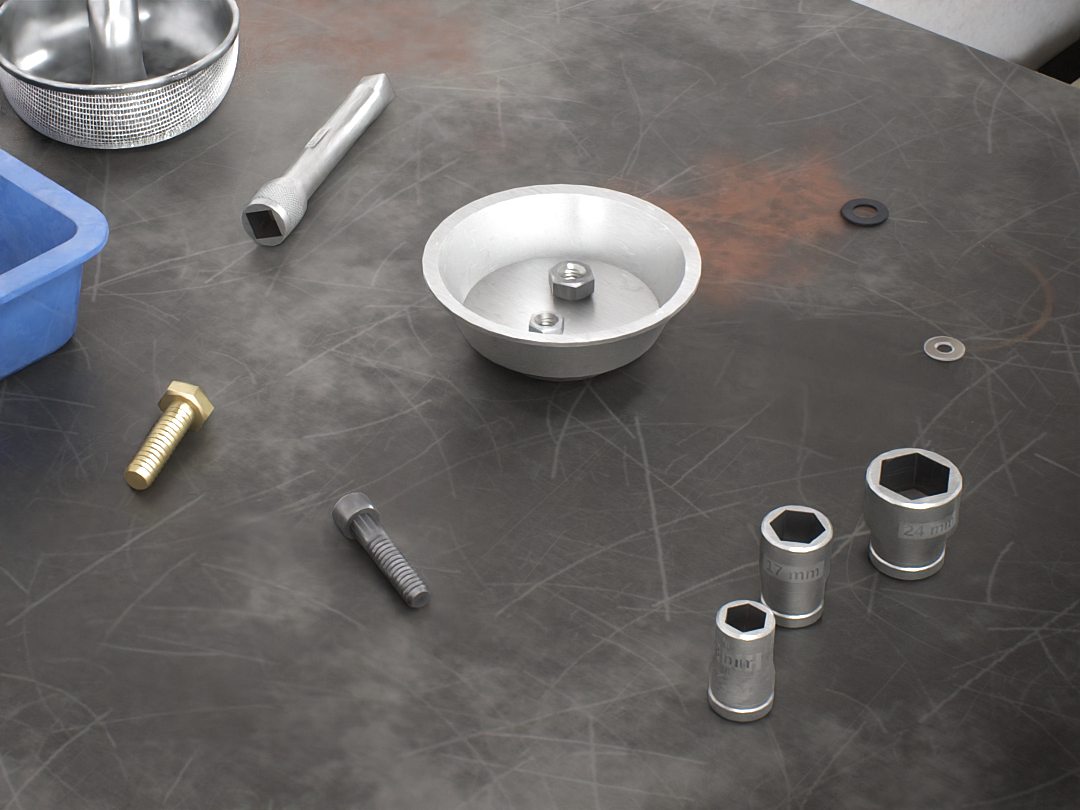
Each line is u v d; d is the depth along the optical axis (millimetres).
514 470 1109
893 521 1036
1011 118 1310
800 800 964
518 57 1362
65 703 1008
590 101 1328
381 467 1112
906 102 1323
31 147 1304
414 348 1175
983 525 1078
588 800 965
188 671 1020
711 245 1231
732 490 1097
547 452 1118
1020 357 1163
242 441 1127
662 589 1051
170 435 1111
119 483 1107
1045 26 2858
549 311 1157
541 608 1044
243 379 1160
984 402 1139
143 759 985
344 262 1226
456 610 1044
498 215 1191
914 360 1162
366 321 1191
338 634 1035
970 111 1316
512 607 1045
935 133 1301
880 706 1000
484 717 999
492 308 1173
